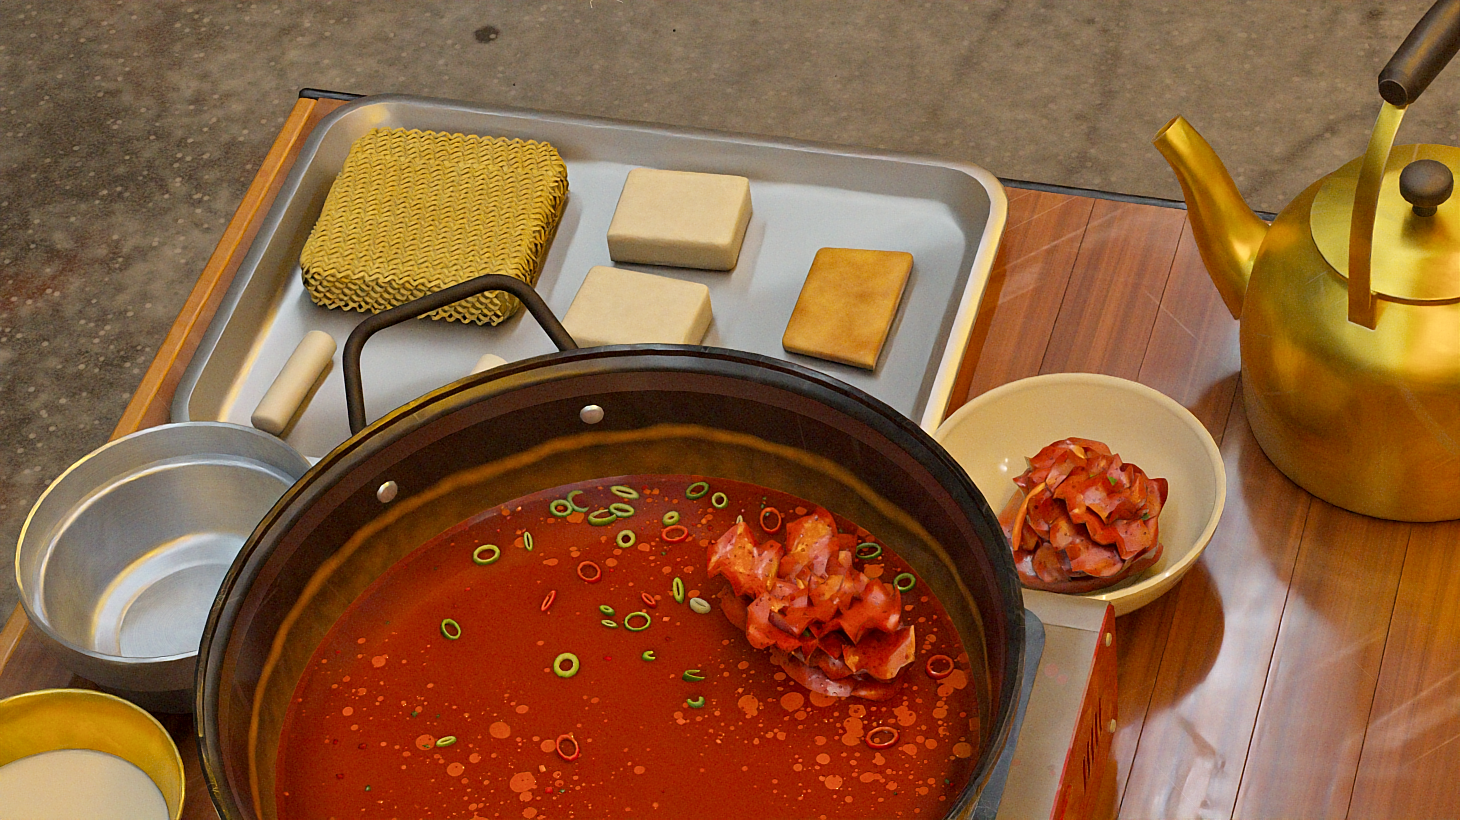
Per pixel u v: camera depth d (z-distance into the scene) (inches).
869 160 62.03
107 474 57.22
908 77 108.64
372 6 113.63
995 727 45.06
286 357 61.13
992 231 60.43
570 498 50.98
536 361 50.13
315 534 49.23
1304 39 107.99
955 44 109.47
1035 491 55.33
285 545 48.75
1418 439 54.50
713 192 61.80
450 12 113.02
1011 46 109.14
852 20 110.76
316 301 61.76
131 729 53.82
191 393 59.69
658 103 108.98
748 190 61.95
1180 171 56.95
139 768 54.00
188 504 57.80
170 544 58.03
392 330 61.32
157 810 53.45
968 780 44.66
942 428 56.25
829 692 48.07
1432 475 54.99
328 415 60.06
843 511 50.17
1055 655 50.57
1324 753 53.19
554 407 50.50
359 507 49.74
